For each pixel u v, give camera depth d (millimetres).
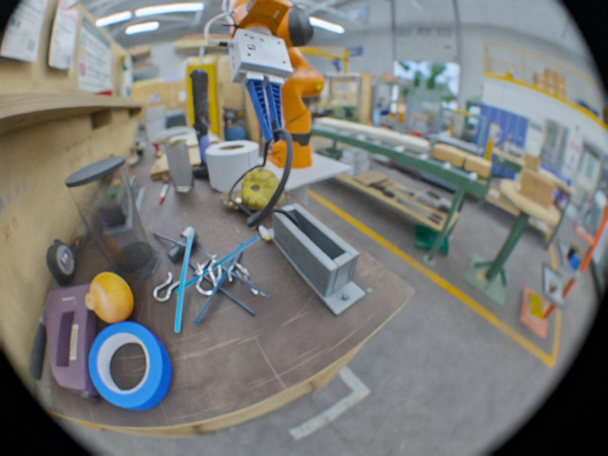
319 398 580
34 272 113
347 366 728
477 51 4049
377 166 3496
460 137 6090
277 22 270
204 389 120
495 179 3161
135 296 208
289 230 277
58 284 161
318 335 190
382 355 752
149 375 104
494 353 468
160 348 139
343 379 663
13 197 90
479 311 799
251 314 216
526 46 1972
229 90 4778
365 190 1917
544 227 1087
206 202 471
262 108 270
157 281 243
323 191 2542
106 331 128
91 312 143
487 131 3266
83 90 373
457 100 5646
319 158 905
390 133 1765
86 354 85
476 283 1012
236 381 135
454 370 521
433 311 932
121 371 102
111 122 524
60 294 131
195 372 136
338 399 565
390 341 821
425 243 1551
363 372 682
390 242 1615
